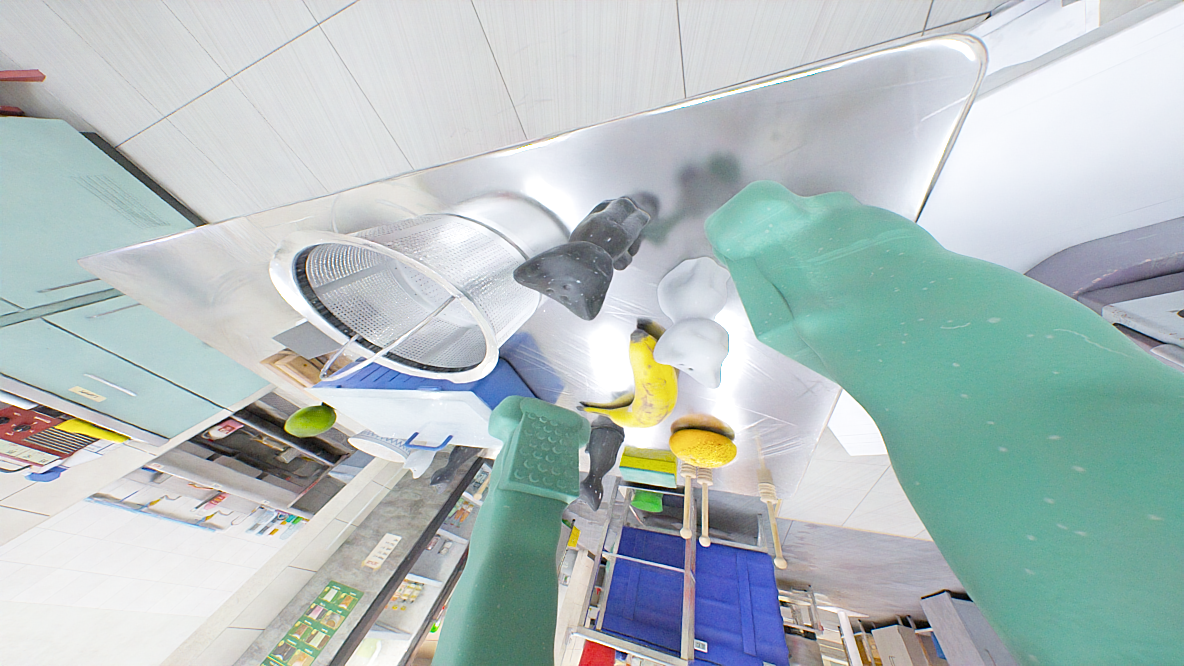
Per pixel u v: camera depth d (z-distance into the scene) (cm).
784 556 307.7
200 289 38.1
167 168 115.2
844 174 15.1
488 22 65.0
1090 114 18.3
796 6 54.3
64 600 261.5
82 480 123.9
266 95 86.8
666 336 13.7
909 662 352.7
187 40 80.9
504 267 20.8
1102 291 20.8
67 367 100.0
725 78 63.1
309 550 189.8
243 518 361.1
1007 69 43.6
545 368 33.6
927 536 199.8
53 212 99.3
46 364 96.9
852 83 12.8
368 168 96.4
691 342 13.1
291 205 24.7
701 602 197.4
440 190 20.7
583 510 355.2
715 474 43.8
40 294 96.6
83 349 102.7
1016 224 23.0
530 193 19.5
